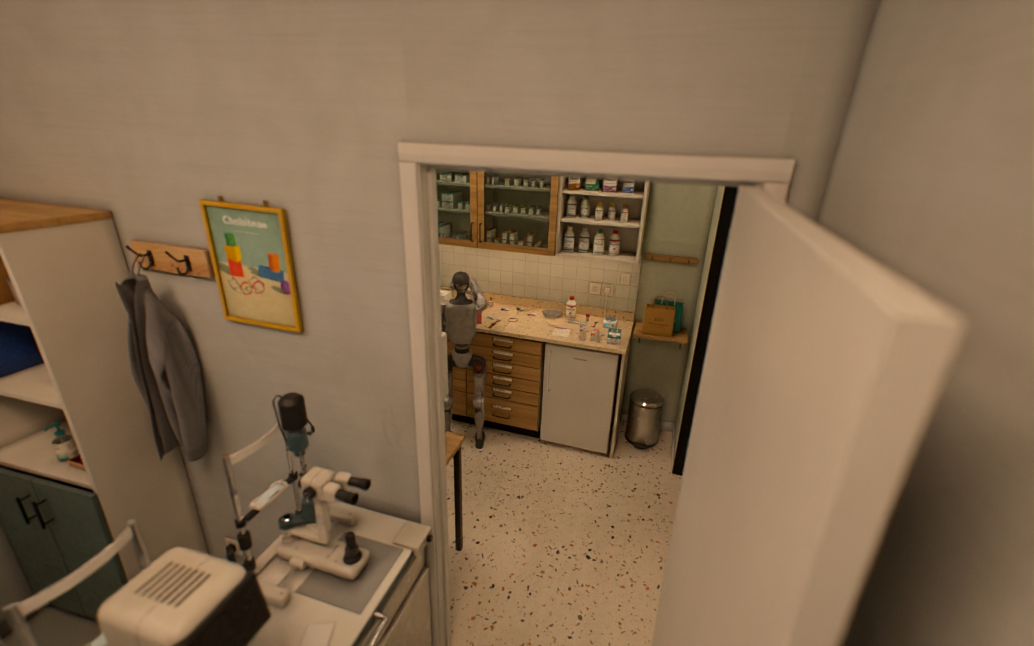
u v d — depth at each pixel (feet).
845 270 1.454
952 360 1.788
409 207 4.575
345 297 5.244
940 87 2.182
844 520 1.327
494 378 11.451
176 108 5.039
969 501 1.609
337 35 4.253
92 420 5.974
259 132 4.840
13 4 5.183
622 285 11.428
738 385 2.691
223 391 6.399
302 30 4.334
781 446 1.795
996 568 1.472
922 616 1.776
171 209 5.549
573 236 10.786
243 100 4.767
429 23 3.981
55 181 5.932
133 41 4.909
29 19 5.192
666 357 11.749
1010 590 1.417
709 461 3.300
